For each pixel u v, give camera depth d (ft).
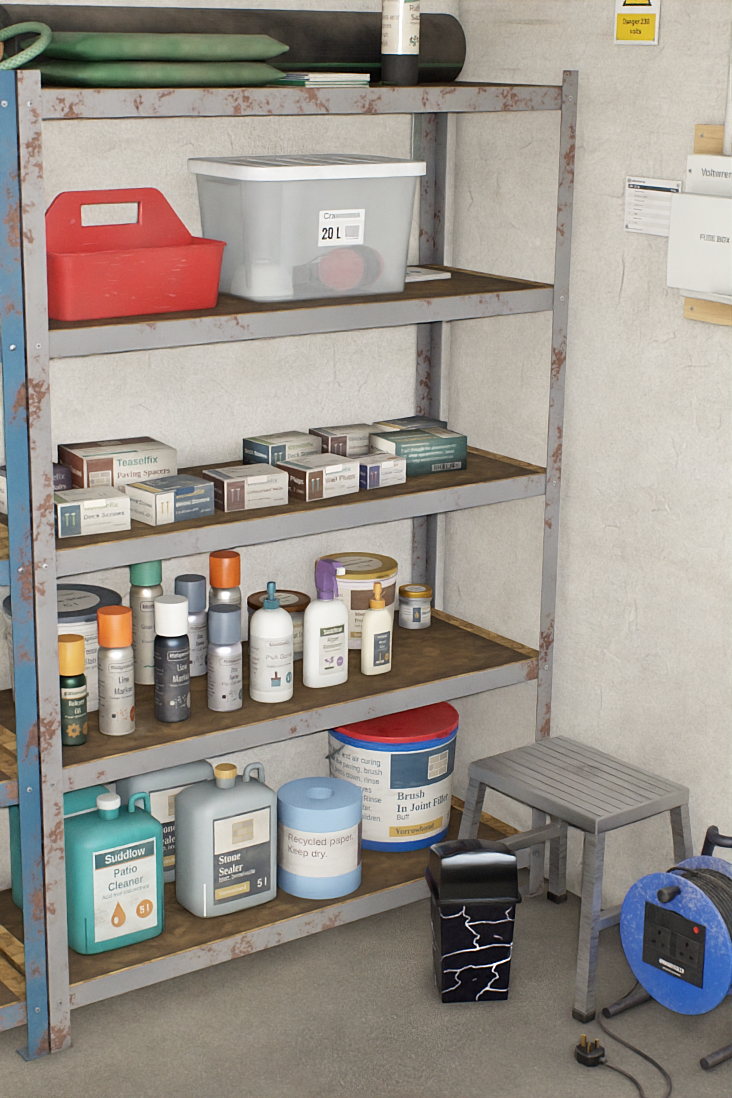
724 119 11.199
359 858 12.549
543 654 12.896
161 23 10.969
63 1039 11.271
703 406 11.687
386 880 12.703
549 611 12.836
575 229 12.409
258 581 13.170
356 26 11.791
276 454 12.357
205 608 12.374
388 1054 11.287
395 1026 11.607
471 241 13.314
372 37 11.841
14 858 12.138
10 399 10.107
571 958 12.493
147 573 12.054
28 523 10.341
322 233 11.389
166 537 10.900
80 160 11.642
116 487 11.598
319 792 12.624
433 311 11.670
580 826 11.609
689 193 11.095
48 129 11.470
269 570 13.204
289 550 13.266
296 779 12.743
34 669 10.574
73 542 10.687
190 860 12.069
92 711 11.768
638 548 12.360
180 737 11.357
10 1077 10.983
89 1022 11.603
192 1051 11.290
